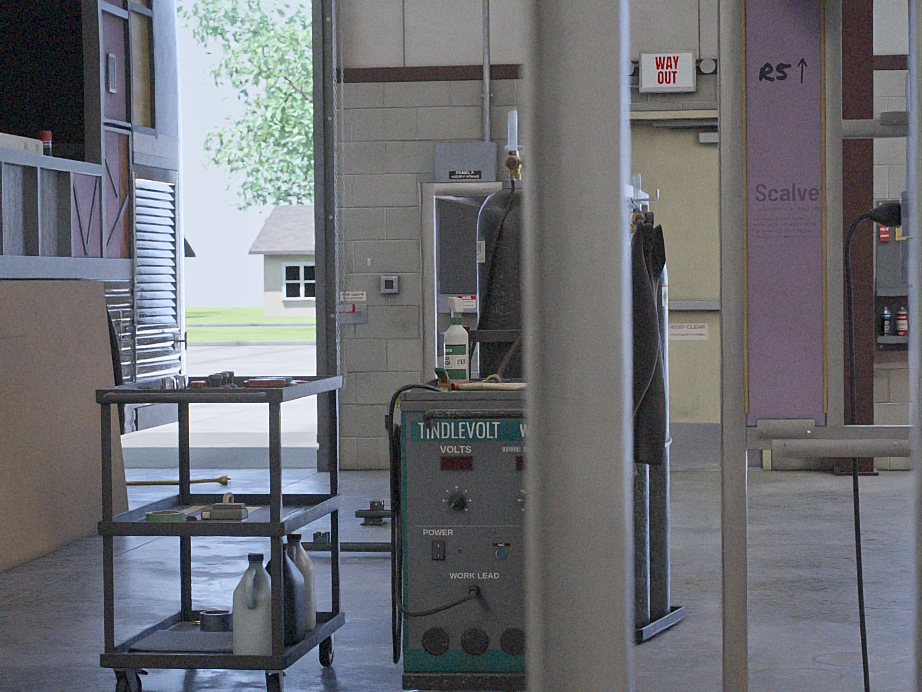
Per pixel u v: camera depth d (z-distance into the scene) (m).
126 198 11.831
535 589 1.349
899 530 10.530
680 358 14.109
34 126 13.256
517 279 6.682
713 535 10.410
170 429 18.507
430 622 5.865
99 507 10.854
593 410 1.384
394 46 14.326
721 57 4.965
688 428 14.114
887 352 13.776
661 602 7.642
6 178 10.196
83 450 10.709
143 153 12.145
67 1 13.172
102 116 11.412
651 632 7.402
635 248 6.869
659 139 14.089
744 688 4.997
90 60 11.386
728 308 4.978
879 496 12.174
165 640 6.634
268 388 6.371
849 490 12.537
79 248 11.070
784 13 4.943
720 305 4.980
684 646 7.270
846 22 13.016
